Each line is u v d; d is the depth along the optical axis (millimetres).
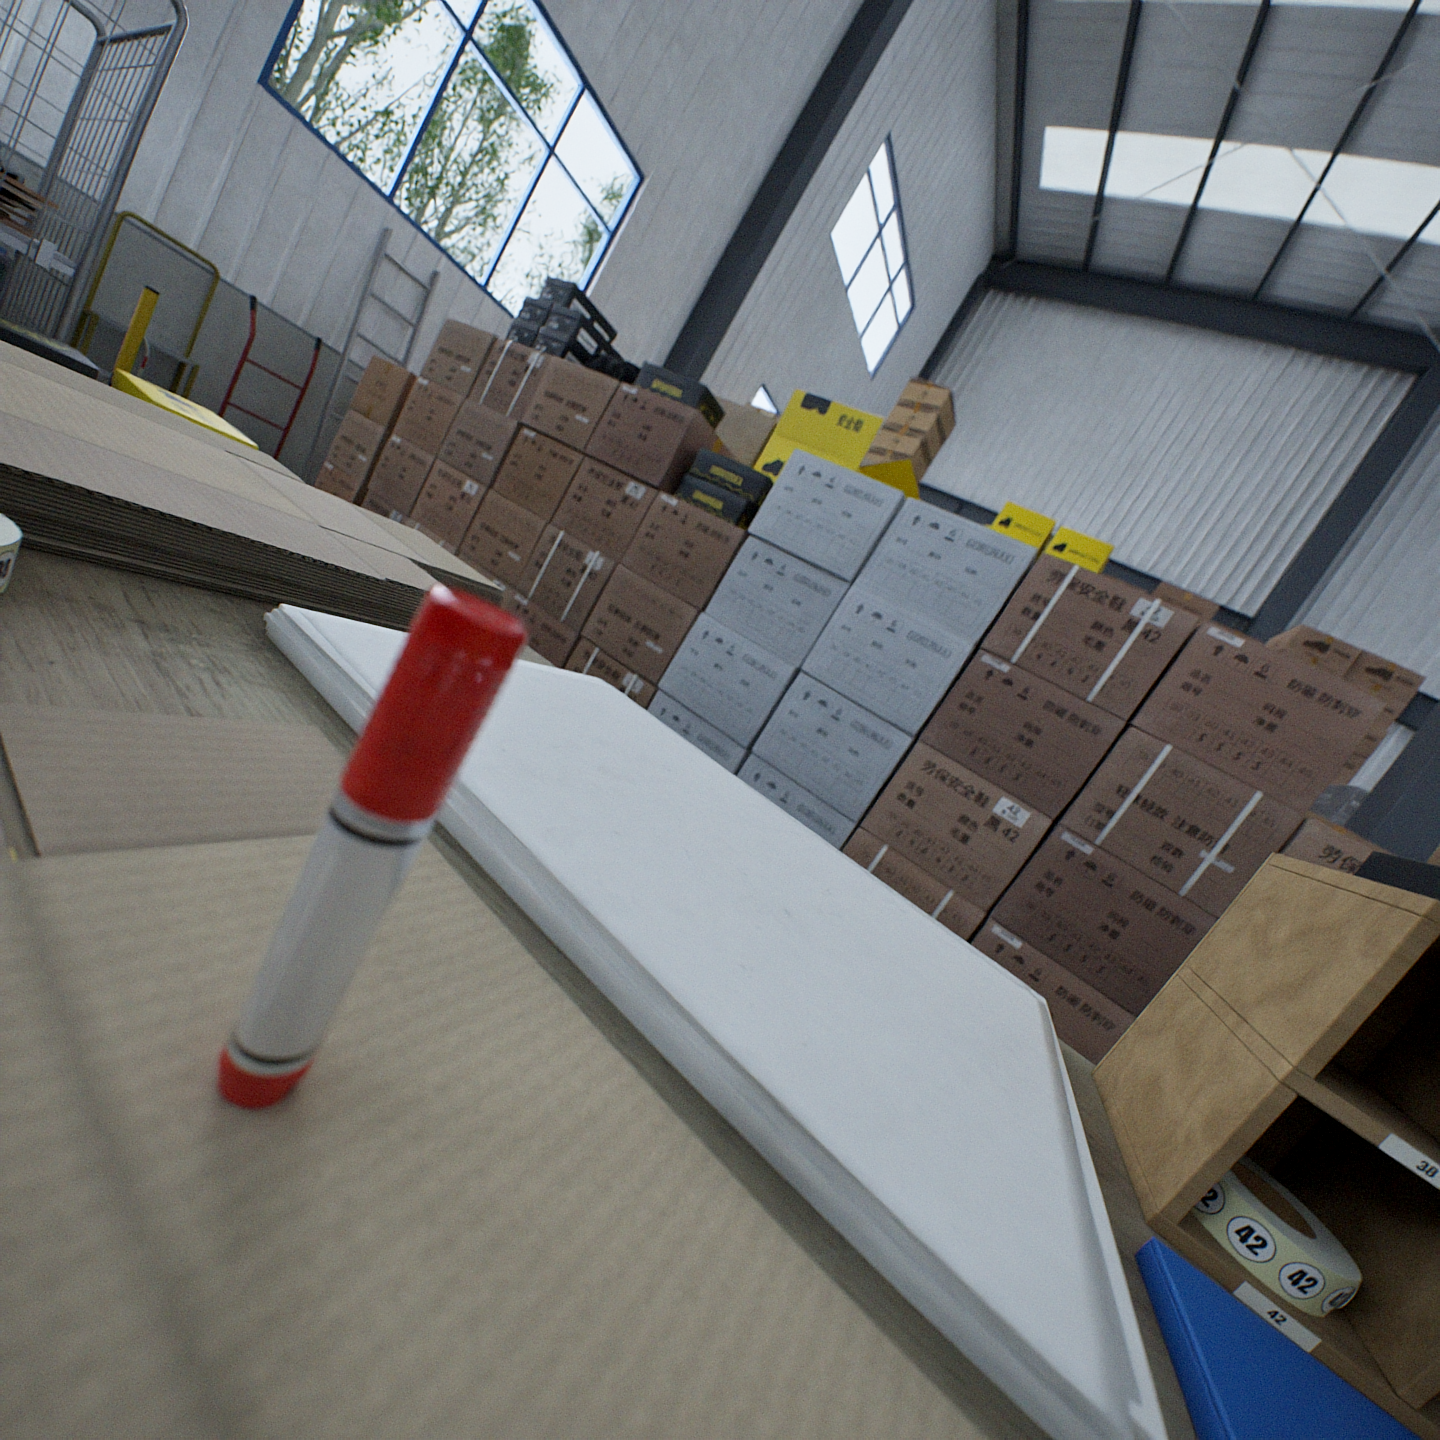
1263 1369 184
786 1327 134
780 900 320
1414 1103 283
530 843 235
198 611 310
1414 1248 240
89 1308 80
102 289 2741
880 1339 142
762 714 1807
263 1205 104
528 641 2260
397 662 99
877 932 355
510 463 2396
